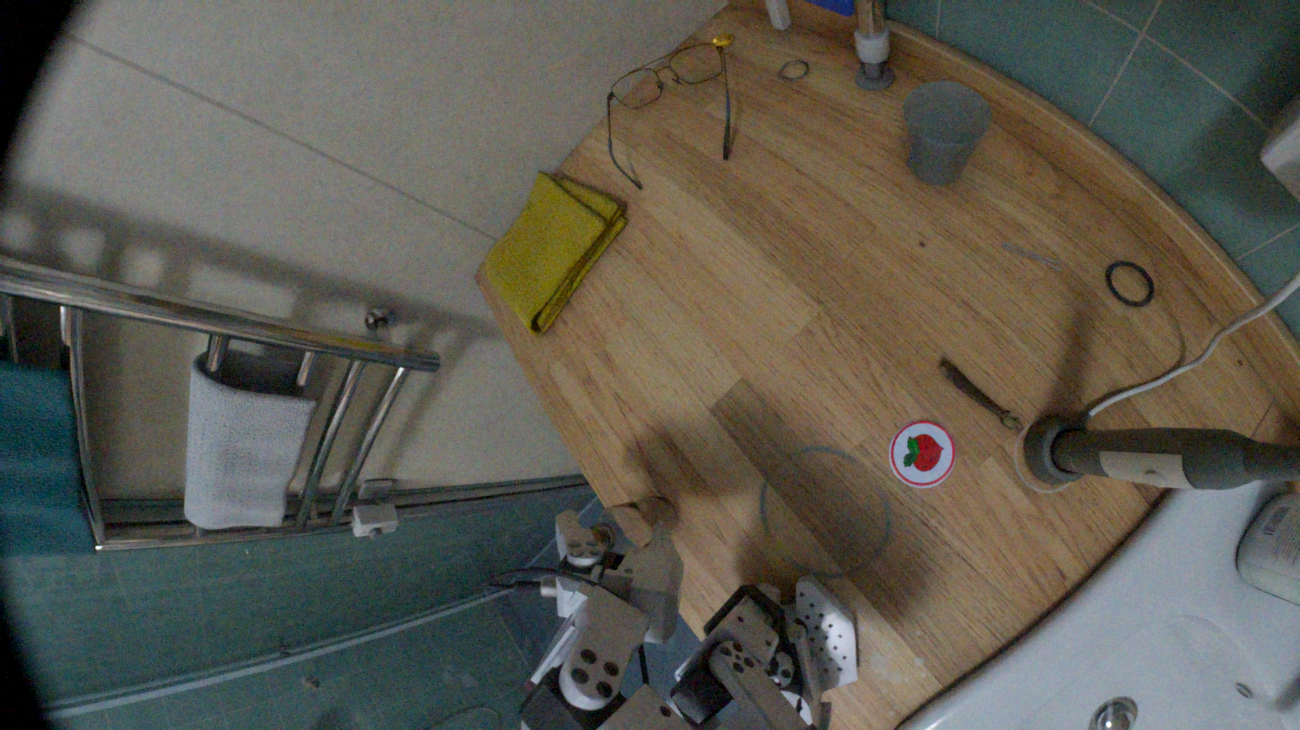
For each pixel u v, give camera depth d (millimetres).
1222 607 139
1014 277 248
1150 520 182
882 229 290
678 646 1239
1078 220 229
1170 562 166
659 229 369
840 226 303
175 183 153
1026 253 245
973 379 254
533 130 387
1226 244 143
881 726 241
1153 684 221
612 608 154
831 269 302
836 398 290
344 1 168
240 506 307
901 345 276
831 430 289
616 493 352
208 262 215
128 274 150
